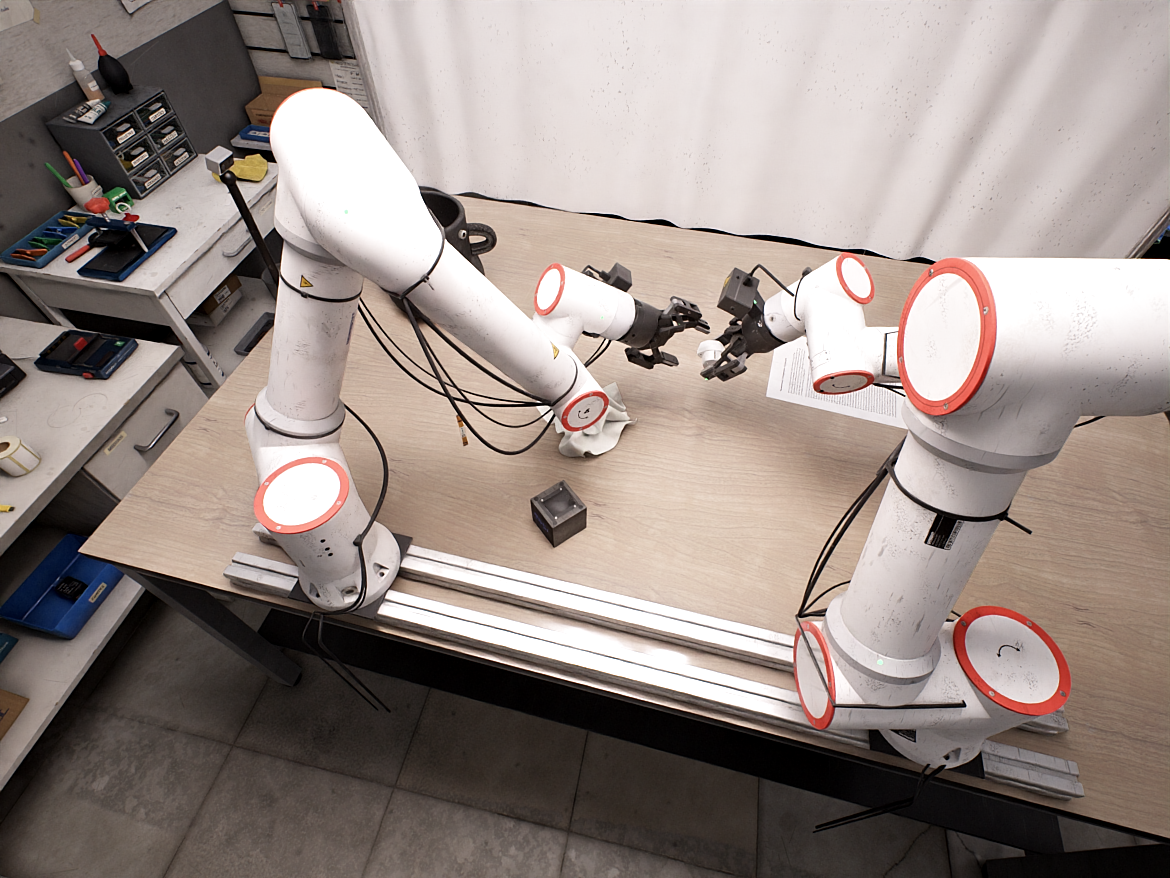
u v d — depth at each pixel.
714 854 1.400
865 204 1.445
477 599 0.940
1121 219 1.338
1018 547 1.008
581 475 1.091
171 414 1.409
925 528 0.507
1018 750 0.777
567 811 1.450
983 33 1.140
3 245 1.430
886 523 0.543
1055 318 0.384
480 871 1.375
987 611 0.669
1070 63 1.142
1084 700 0.855
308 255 0.647
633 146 1.467
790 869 1.383
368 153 0.549
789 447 1.136
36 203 1.486
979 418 0.430
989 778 0.782
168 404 1.396
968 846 1.415
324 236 0.556
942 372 0.436
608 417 1.133
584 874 1.374
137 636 1.706
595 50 1.326
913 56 1.195
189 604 1.176
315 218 0.550
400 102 1.536
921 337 0.463
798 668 0.722
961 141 1.283
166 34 1.752
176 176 1.665
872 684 0.607
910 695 0.612
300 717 1.576
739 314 0.921
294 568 0.927
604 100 1.406
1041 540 1.017
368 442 1.133
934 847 1.413
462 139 1.583
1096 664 0.887
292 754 1.522
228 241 1.561
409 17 1.364
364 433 1.147
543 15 1.294
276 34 1.994
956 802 1.268
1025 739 0.822
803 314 0.870
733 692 0.825
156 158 1.622
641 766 1.513
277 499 0.751
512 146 1.556
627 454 1.122
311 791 1.471
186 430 1.147
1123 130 1.196
